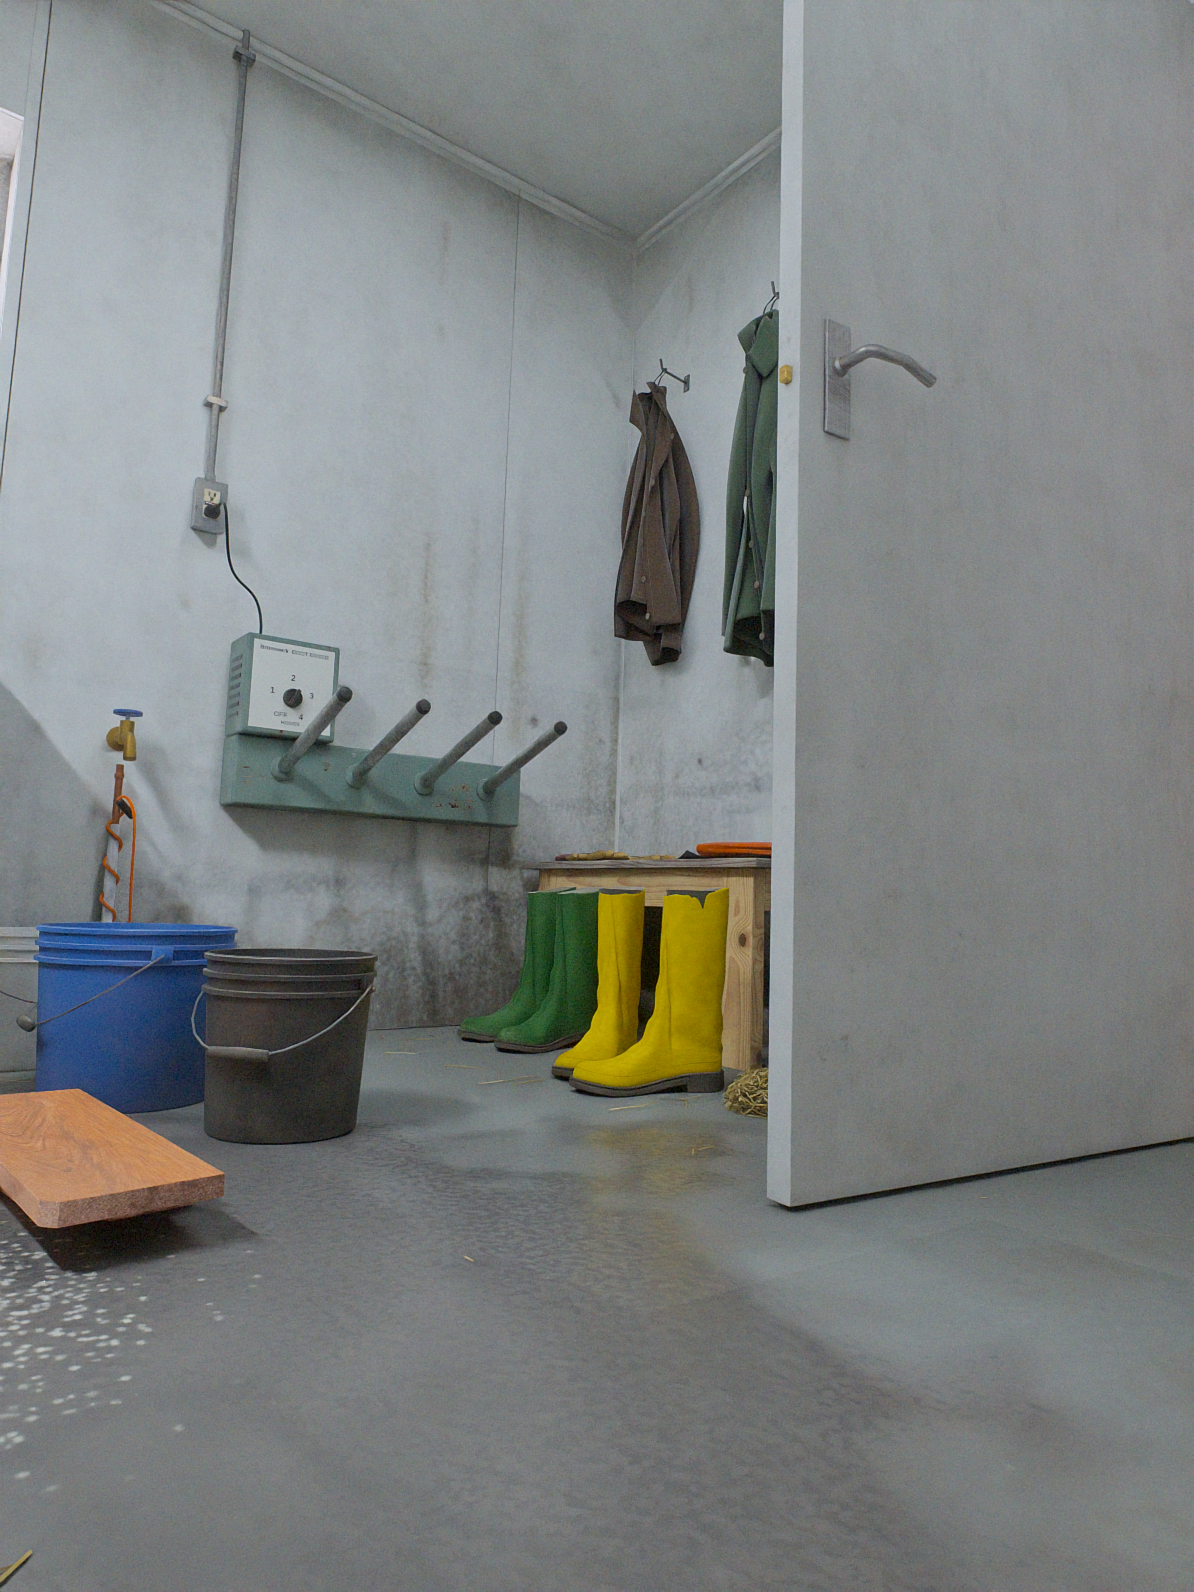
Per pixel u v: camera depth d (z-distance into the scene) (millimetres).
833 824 1218
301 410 2539
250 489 2447
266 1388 700
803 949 1176
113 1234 998
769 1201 1183
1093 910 1481
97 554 2230
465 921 2714
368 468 2639
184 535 2346
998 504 1438
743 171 2874
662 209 3094
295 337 2544
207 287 2419
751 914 2128
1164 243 1743
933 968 1290
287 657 2338
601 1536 550
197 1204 1101
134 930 1531
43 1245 961
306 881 2460
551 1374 735
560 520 3001
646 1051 1829
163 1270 909
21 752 2114
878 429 1317
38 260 2201
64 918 2140
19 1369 716
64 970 1530
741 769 2650
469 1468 611
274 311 2515
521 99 2686
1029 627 1454
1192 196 1808
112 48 2327
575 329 3088
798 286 1265
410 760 2541
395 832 2610
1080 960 1455
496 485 2874
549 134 2805
